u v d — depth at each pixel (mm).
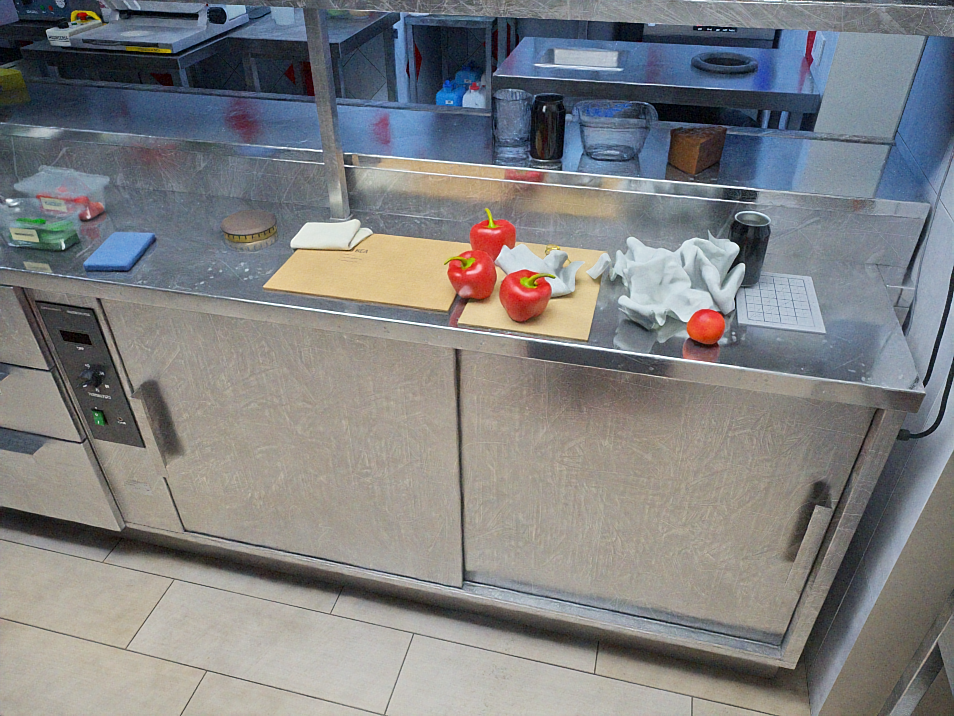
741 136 1518
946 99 1277
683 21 1127
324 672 1629
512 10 1179
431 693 1587
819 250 1339
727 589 1432
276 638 1698
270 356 1342
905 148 1454
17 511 2000
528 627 1716
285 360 1339
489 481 1423
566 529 1448
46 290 1353
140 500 1711
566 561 1504
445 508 1466
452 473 1402
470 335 1168
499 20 3632
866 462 1144
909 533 1175
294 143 1507
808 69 2504
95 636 1706
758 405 1168
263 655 1663
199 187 1600
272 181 1545
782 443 1199
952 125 1234
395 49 3727
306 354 1317
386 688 1597
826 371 1070
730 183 1320
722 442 1228
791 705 1559
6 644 1691
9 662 1655
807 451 1196
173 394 1472
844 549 1258
